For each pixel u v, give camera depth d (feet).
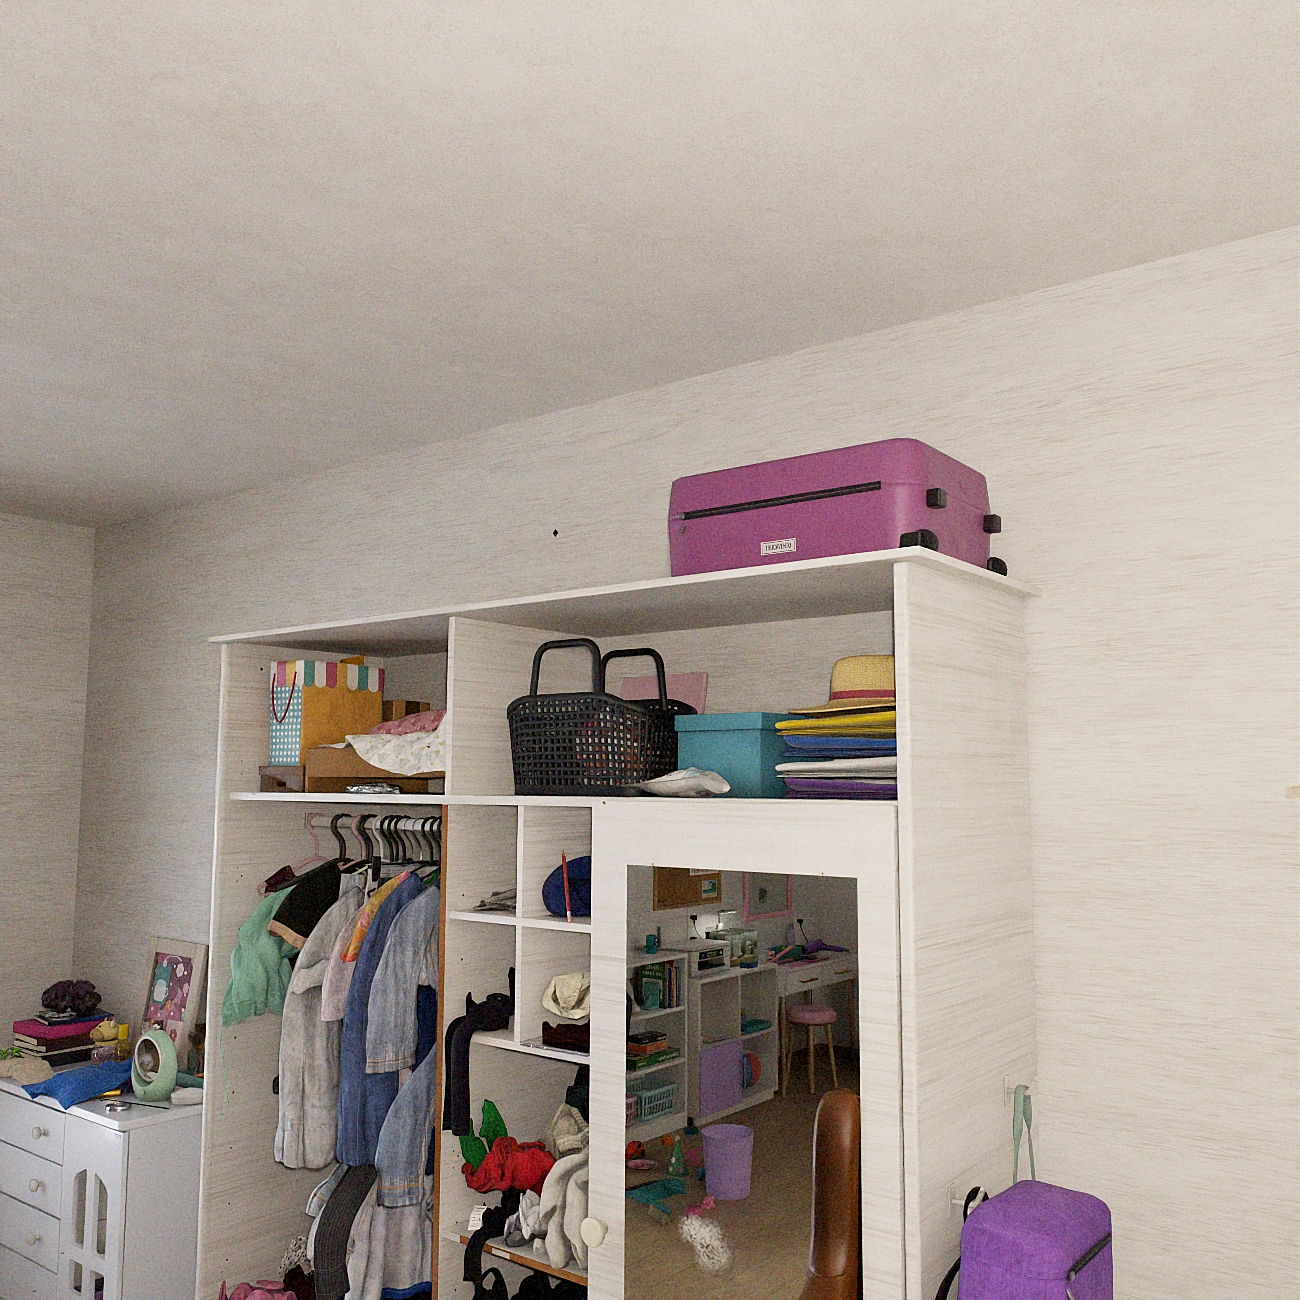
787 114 5.480
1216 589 6.632
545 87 5.274
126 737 13.658
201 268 7.148
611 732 7.490
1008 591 7.000
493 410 9.870
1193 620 6.692
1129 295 7.071
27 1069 12.135
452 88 5.283
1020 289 7.412
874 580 6.639
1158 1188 6.542
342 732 9.689
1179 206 6.333
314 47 4.988
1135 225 6.552
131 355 8.613
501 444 10.266
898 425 7.938
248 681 9.778
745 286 7.387
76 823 14.124
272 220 6.533
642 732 7.890
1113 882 6.833
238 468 11.722
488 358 8.659
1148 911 6.703
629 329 8.096
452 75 5.185
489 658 8.372
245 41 4.947
